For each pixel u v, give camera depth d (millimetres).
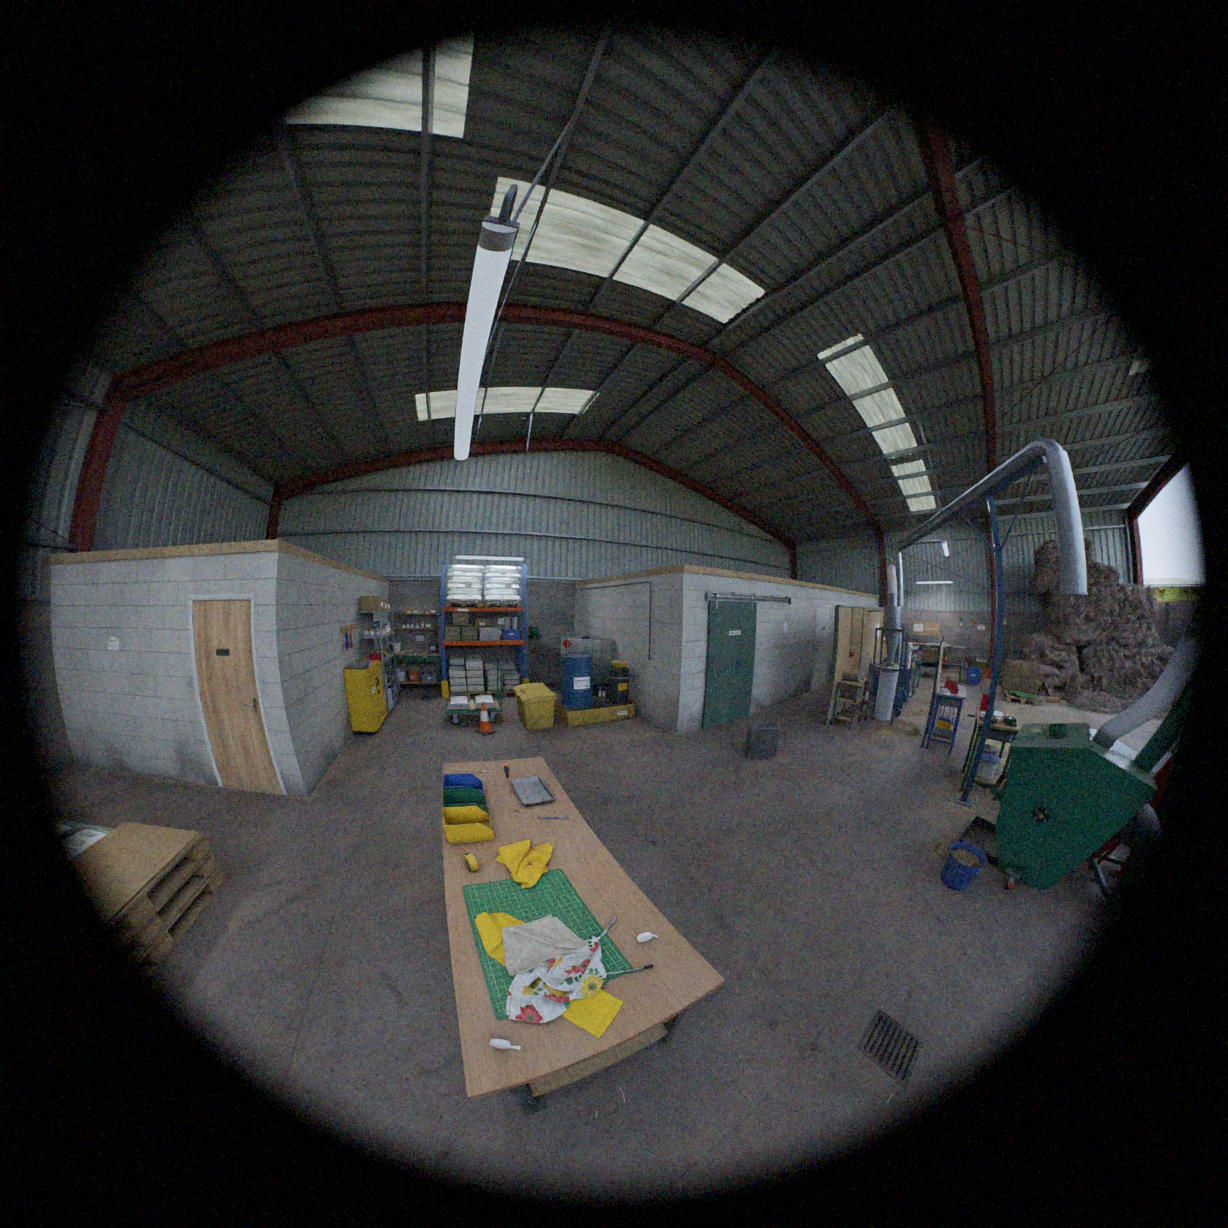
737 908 1276
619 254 2214
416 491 6813
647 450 9450
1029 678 2505
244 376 1607
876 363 3139
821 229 1305
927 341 2049
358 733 3439
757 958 843
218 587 1322
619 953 584
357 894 1005
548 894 864
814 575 12652
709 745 4187
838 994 464
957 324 1442
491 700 5002
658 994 416
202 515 2227
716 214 1470
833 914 970
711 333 4054
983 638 5141
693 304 3270
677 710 4585
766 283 2547
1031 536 3459
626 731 4884
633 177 1077
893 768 2419
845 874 1265
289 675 1884
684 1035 479
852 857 1403
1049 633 2544
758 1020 478
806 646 6259
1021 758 685
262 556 1593
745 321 3579
